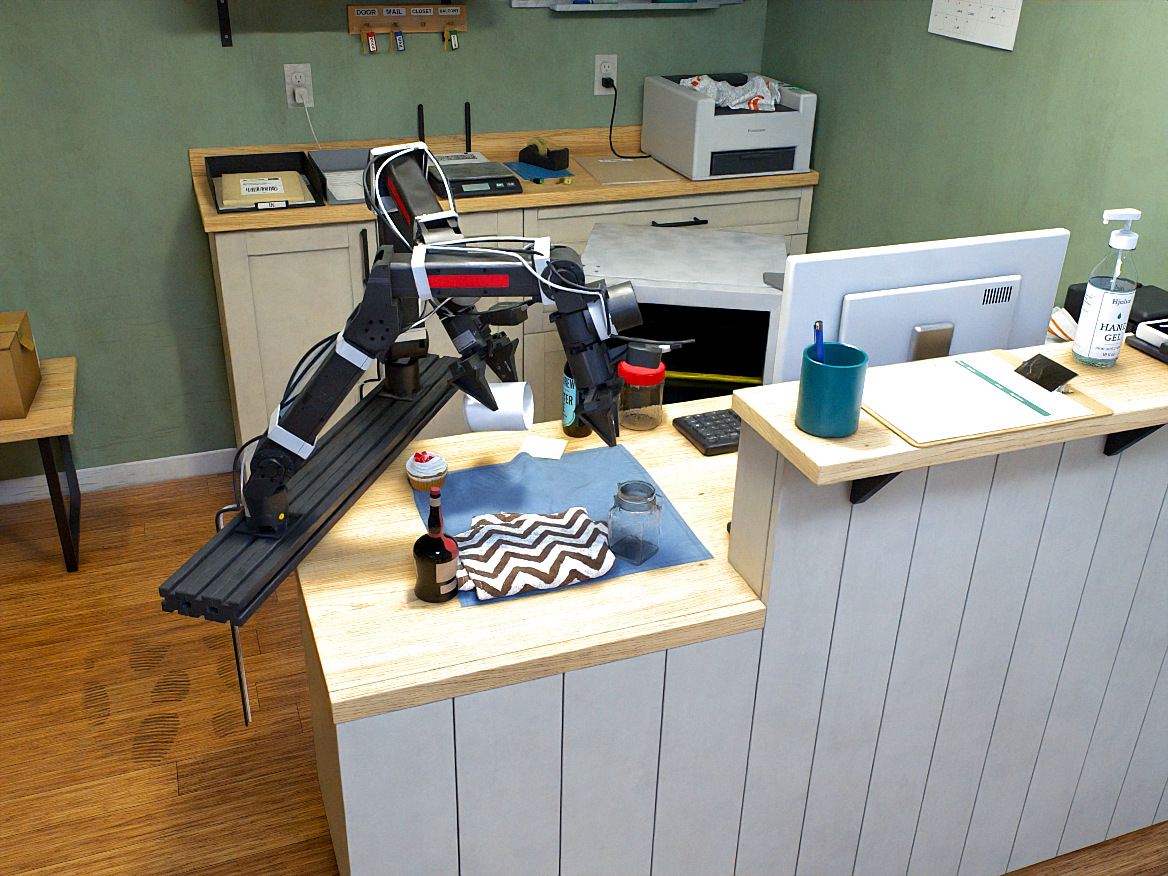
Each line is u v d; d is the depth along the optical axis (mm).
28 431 2670
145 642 2642
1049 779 1997
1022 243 1719
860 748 1763
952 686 1778
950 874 2017
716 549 1674
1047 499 1662
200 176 2970
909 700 1754
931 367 1594
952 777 1887
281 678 2539
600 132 3327
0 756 2302
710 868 1759
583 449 1948
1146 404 1510
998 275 1730
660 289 2429
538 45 3162
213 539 1589
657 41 3283
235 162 2941
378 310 1448
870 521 1549
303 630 1959
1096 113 2250
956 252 1680
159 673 2544
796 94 3087
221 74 2900
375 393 2034
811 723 1693
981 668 1785
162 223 3008
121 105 2848
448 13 3020
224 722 2407
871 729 1752
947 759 1860
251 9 2858
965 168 2635
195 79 2883
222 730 2385
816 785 1764
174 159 2949
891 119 2871
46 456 2728
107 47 2780
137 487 3281
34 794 2212
